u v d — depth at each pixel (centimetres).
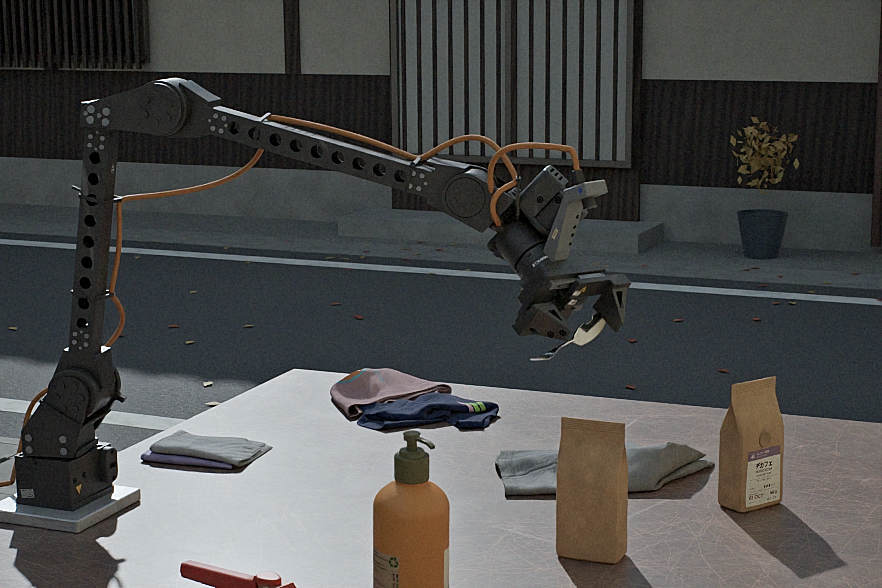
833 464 227.3
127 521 205.4
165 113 192.4
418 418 249.8
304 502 212.5
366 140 194.7
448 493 215.7
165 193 206.3
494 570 187.1
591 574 185.5
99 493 209.6
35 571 188.0
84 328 203.2
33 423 204.1
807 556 190.8
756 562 188.9
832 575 184.6
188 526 203.3
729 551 192.7
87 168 198.4
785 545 194.6
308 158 192.4
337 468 227.4
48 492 205.2
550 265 184.1
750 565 188.0
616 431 187.4
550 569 187.2
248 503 212.2
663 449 218.5
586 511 188.2
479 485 219.1
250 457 230.8
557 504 189.9
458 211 188.3
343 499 213.6
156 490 218.1
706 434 243.1
